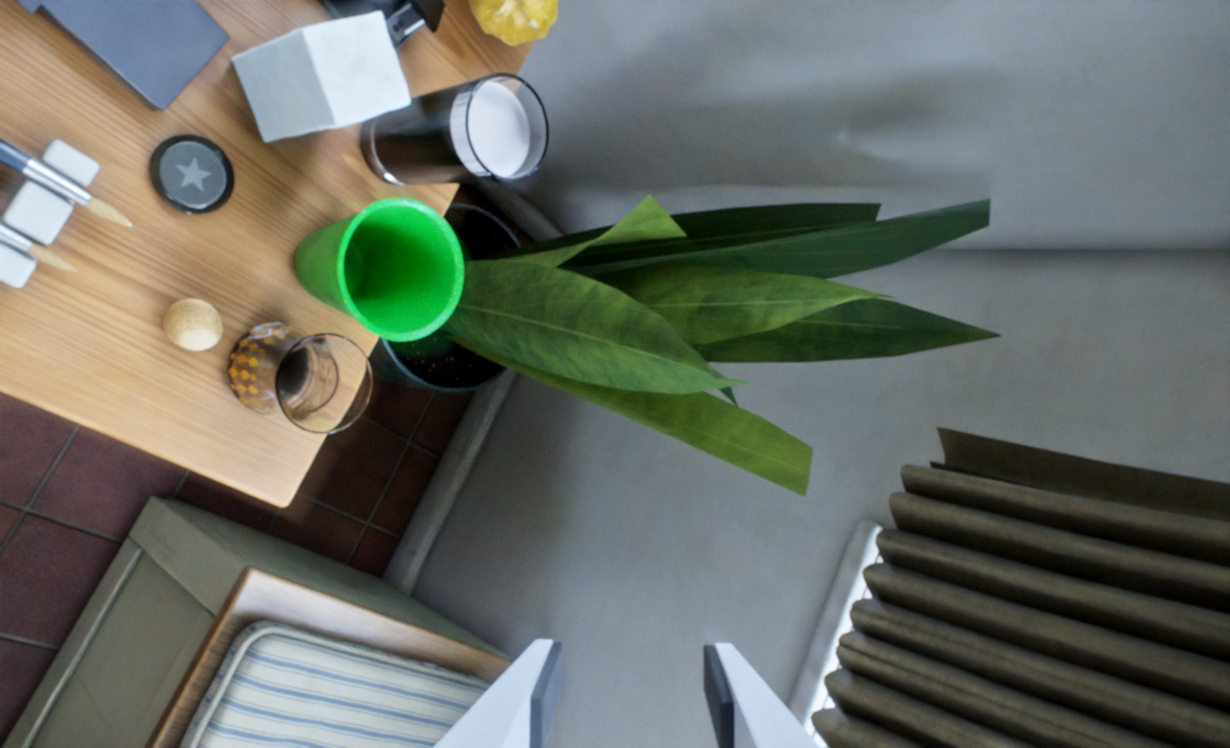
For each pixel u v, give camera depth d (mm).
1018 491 787
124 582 1108
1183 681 657
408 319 545
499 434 1508
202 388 547
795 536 1039
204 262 538
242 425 567
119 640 1044
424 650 1034
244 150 545
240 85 538
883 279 1129
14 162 452
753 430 925
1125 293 921
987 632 776
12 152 451
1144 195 856
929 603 804
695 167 1168
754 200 1181
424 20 554
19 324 479
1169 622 676
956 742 733
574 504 1308
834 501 1027
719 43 916
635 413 1006
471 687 1046
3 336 475
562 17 993
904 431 1010
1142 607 688
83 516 1183
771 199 1159
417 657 1028
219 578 940
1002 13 730
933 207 1020
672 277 884
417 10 550
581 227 1525
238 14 532
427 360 1223
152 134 509
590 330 724
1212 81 706
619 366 705
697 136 1096
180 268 529
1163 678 669
